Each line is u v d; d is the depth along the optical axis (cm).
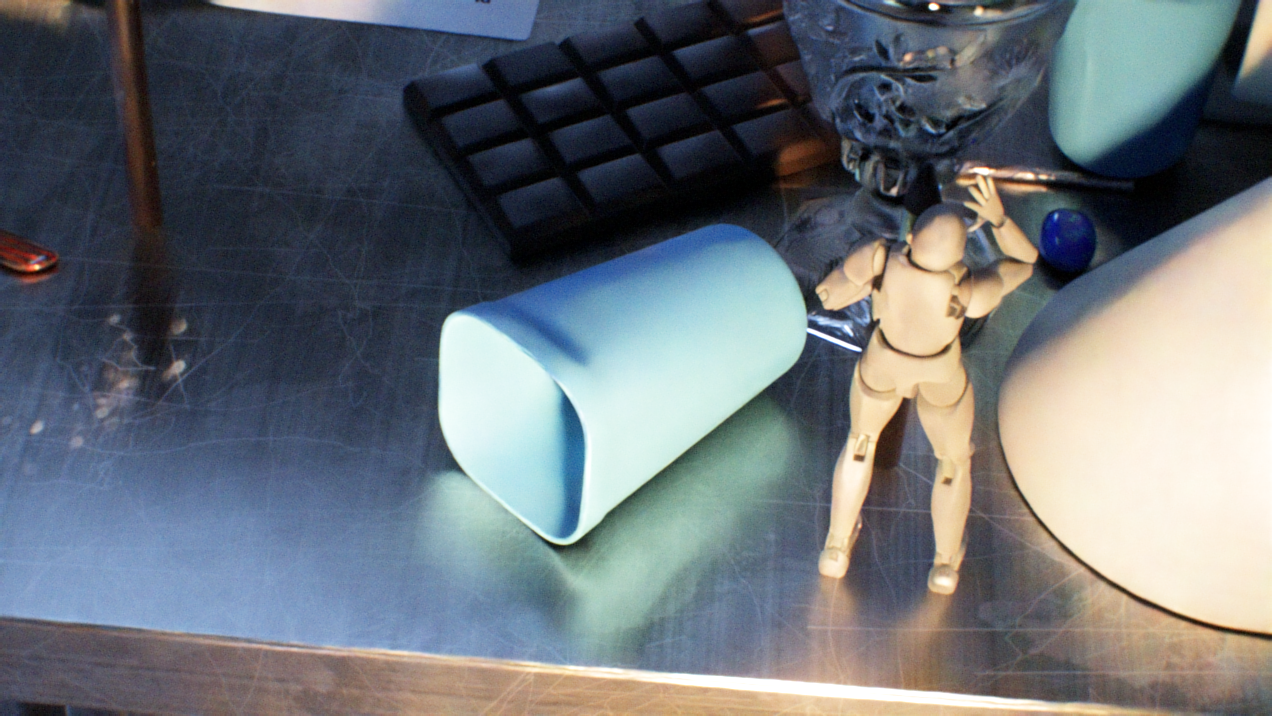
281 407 80.7
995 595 76.6
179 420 80.1
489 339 78.1
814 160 89.2
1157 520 75.9
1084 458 77.4
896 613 76.0
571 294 76.2
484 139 88.1
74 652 75.3
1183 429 75.4
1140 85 84.9
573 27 94.4
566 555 77.0
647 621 75.4
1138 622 76.1
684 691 74.6
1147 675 74.7
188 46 92.8
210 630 74.4
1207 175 90.2
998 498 79.3
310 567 76.2
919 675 74.4
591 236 86.7
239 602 75.2
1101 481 76.9
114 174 87.9
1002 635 75.5
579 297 76.2
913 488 79.4
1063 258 85.8
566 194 86.3
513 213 85.5
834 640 75.2
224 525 77.2
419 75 92.2
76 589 75.3
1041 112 92.2
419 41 93.5
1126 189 89.2
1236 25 88.3
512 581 76.2
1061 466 78.0
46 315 83.0
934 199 72.3
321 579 76.0
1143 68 84.2
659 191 86.9
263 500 78.0
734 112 89.6
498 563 76.7
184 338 82.6
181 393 80.9
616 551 77.2
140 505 77.6
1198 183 89.9
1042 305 85.3
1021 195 89.0
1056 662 74.9
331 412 80.6
